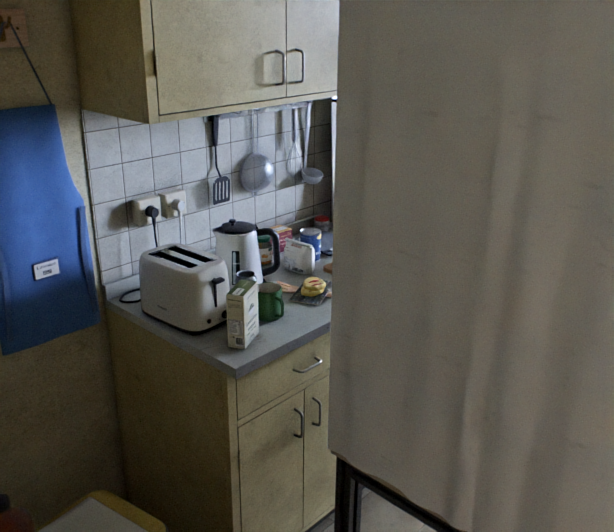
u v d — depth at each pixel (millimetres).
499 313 1199
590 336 1081
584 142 1015
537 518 1262
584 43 972
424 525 2440
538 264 1114
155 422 2119
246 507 1998
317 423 2127
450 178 1188
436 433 1379
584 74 985
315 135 2651
